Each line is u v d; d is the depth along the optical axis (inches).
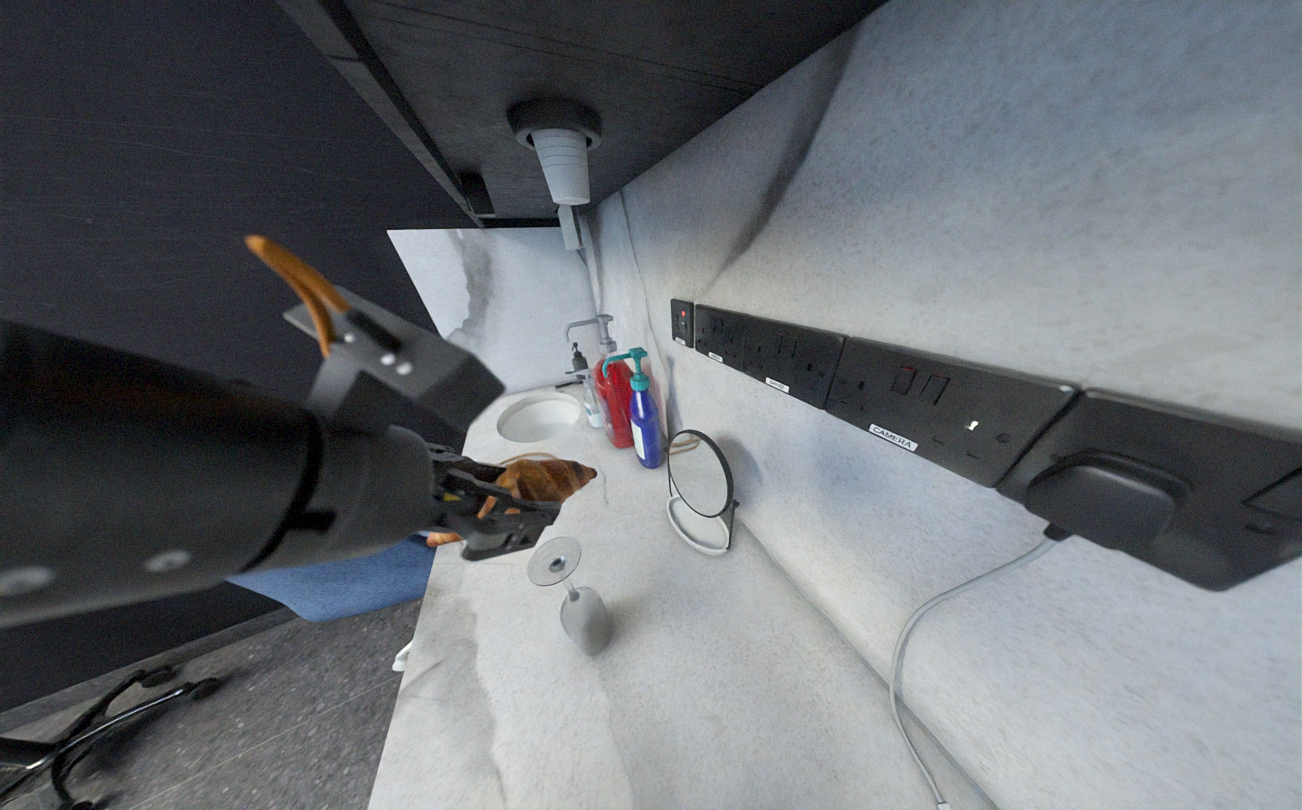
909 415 9.23
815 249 10.76
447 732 13.47
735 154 12.78
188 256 27.97
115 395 2.96
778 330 13.12
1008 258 6.65
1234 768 5.95
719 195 14.42
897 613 12.24
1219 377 4.94
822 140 9.45
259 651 49.38
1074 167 5.58
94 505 2.75
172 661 47.62
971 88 6.41
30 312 27.81
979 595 9.24
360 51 6.66
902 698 13.37
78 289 28.38
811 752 12.32
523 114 10.80
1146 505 5.27
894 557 11.58
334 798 35.03
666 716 13.53
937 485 9.39
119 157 24.19
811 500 14.94
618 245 29.49
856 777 11.68
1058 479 6.15
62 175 23.48
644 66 9.01
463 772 12.37
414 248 34.65
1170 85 4.62
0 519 2.40
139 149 24.42
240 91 25.24
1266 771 5.63
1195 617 5.84
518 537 7.22
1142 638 6.53
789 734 12.81
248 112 25.87
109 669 44.48
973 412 7.78
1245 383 4.77
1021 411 6.96
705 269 17.30
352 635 50.76
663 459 30.53
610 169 19.22
